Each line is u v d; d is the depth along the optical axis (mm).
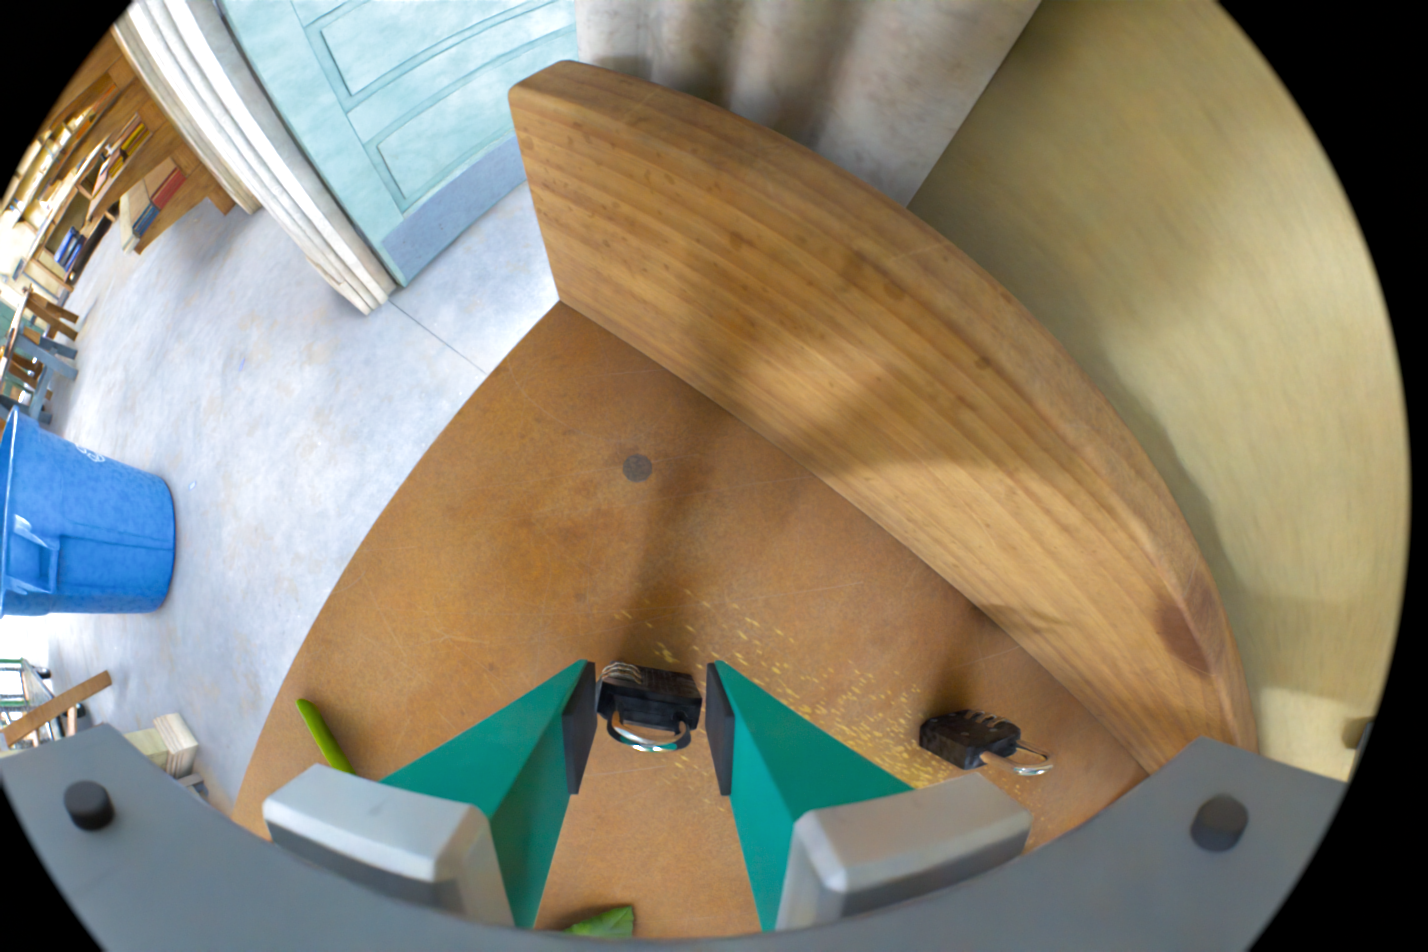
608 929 101
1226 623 52
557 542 129
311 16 260
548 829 56
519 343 140
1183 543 54
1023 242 70
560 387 138
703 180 63
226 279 1066
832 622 131
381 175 739
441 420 1025
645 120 59
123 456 892
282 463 968
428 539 127
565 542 130
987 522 91
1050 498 69
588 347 141
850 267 61
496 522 129
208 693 805
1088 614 84
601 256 103
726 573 131
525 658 122
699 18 54
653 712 95
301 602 907
